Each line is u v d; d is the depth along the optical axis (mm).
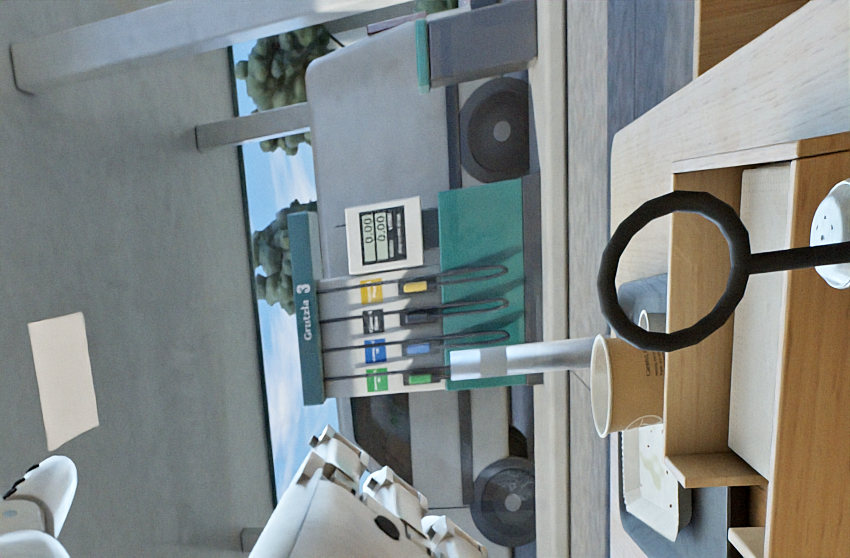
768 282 440
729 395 511
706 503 637
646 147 787
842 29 401
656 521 750
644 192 802
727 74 561
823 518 352
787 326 335
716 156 409
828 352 333
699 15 940
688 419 522
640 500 842
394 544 132
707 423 519
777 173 422
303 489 139
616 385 591
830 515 351
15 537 134
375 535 130
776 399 347
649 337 261
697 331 256
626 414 598
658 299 753
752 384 471
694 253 494
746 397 481
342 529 122
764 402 453
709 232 488
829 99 418
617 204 926
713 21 936
